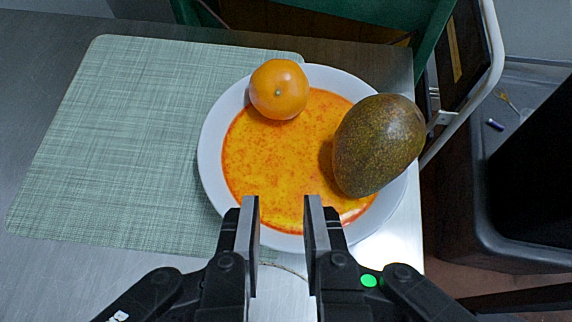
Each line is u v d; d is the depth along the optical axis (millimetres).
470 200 894
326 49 448
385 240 340
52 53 434
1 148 374
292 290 317
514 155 806
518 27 1051
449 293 1134
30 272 318
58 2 928
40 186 354
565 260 816
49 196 349
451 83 859
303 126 349
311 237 119
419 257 333
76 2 998
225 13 717
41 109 397
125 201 349
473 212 870
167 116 395
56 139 378
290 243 284
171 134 385
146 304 91
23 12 464
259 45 448
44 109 397
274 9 672
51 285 314
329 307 86
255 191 316
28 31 449
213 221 342
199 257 327
